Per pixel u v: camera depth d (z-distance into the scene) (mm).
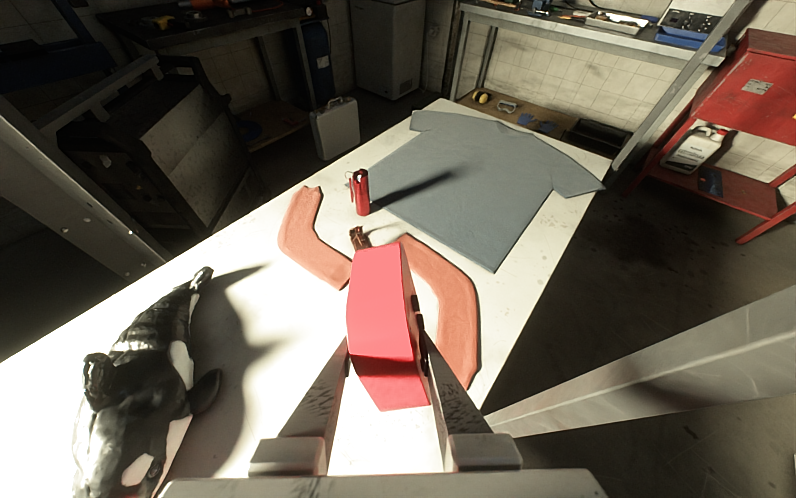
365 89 2952
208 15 1481
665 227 1867
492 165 948
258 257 685
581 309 1466
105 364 407
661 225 1878
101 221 999
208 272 588
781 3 1466
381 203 811
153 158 983
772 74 1318
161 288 623
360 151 983
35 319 1340
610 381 177
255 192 1676
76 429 388
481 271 680
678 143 1818
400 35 2425
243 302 609
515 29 1782
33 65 1179
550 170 941
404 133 1067
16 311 1361
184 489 79
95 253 1037
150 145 977
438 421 126
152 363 450
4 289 1432
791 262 1713
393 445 458
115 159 951
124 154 935
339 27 2524
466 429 109
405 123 1115
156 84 1203
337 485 81
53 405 478
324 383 133
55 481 418
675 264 1674
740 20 1575
